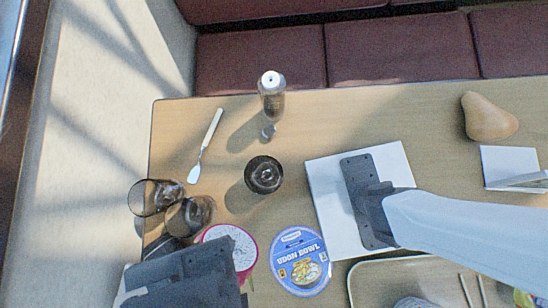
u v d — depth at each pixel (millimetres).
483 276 354
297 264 390
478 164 387
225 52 799
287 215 407
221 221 418
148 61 544
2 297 249
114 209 418
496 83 408
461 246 146
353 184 377
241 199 421
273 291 387
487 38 706
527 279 111
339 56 752
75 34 350
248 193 422
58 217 313
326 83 773
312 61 759
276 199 414
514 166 377
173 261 170
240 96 458
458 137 399
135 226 475
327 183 391
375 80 719
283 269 391
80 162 351
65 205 324
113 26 432
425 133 406
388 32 739
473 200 378
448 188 386
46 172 300
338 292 376
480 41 711
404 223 204
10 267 257
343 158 386
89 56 375
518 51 689
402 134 410
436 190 387
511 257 116
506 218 128
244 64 782
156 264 167
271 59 774
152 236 427
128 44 473
